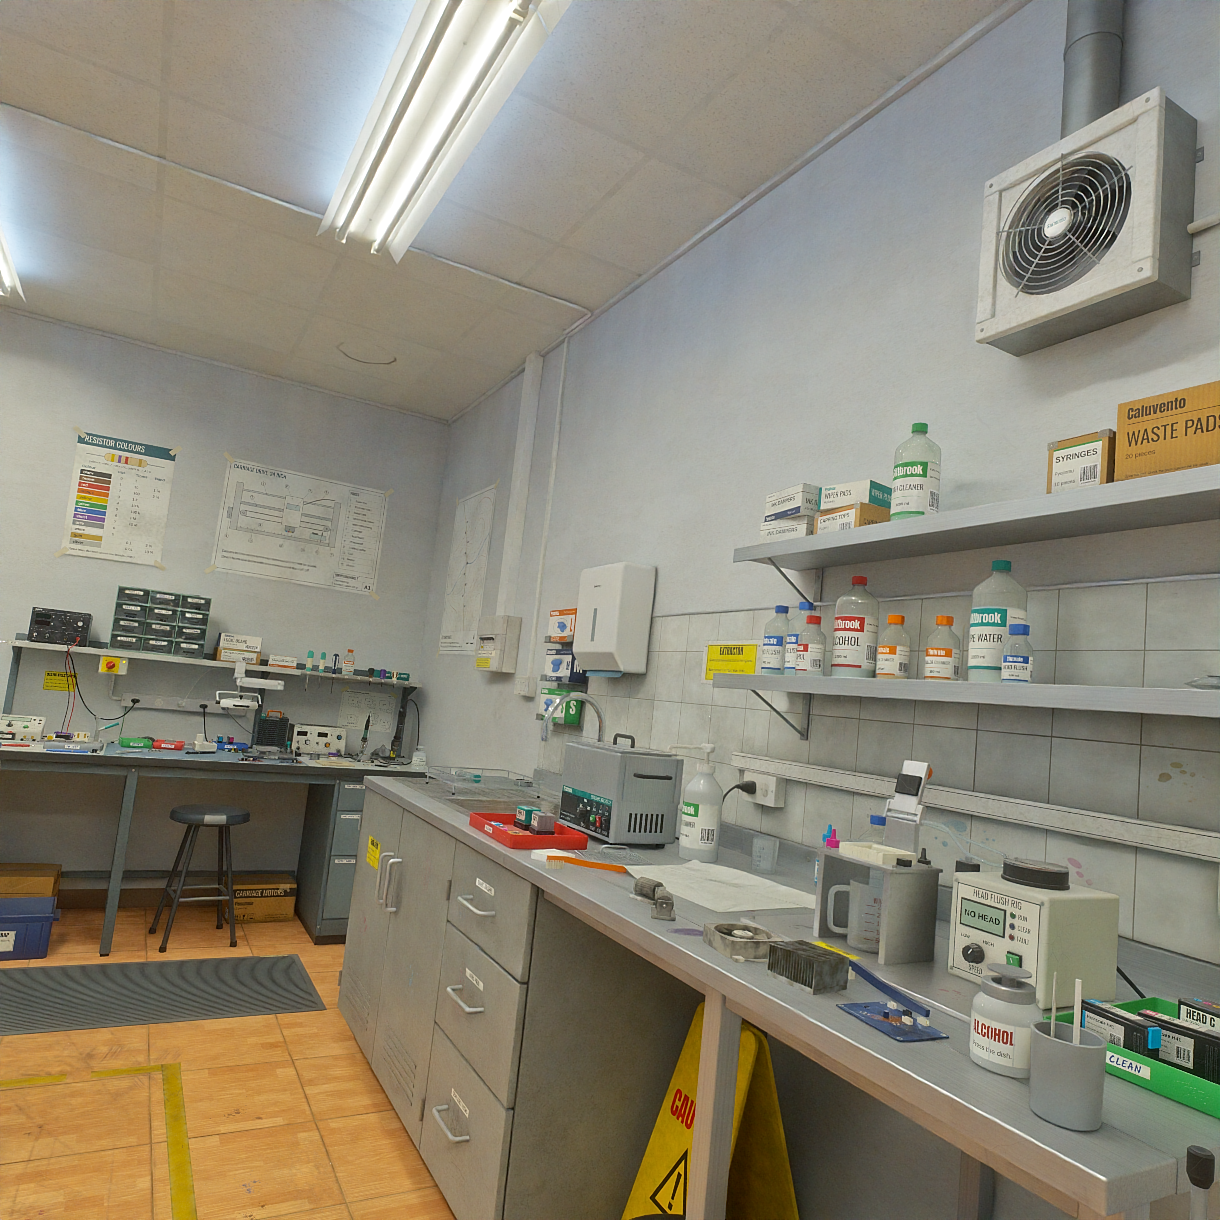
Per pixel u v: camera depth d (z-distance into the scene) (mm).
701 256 2747
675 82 2098
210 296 3612
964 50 1881
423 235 2939
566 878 1621
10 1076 2401
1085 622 1448
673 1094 1772
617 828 2003
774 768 2047
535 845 1888
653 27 1935
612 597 2658
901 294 1945
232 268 3334
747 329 2463
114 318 3961
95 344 4126
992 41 1815
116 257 3344
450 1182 1853
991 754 1570
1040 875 1165
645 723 2632
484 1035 1805
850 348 2069
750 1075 1624
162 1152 2111
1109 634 1410
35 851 3934
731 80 2070
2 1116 2196
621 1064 1796
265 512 4471
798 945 1150
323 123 2395
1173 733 1302
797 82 2056
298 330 3876
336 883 3854
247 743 4390
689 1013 1883
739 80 2069
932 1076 861
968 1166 1451
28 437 3980
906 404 1884
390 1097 2274
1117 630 1399
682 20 1907
